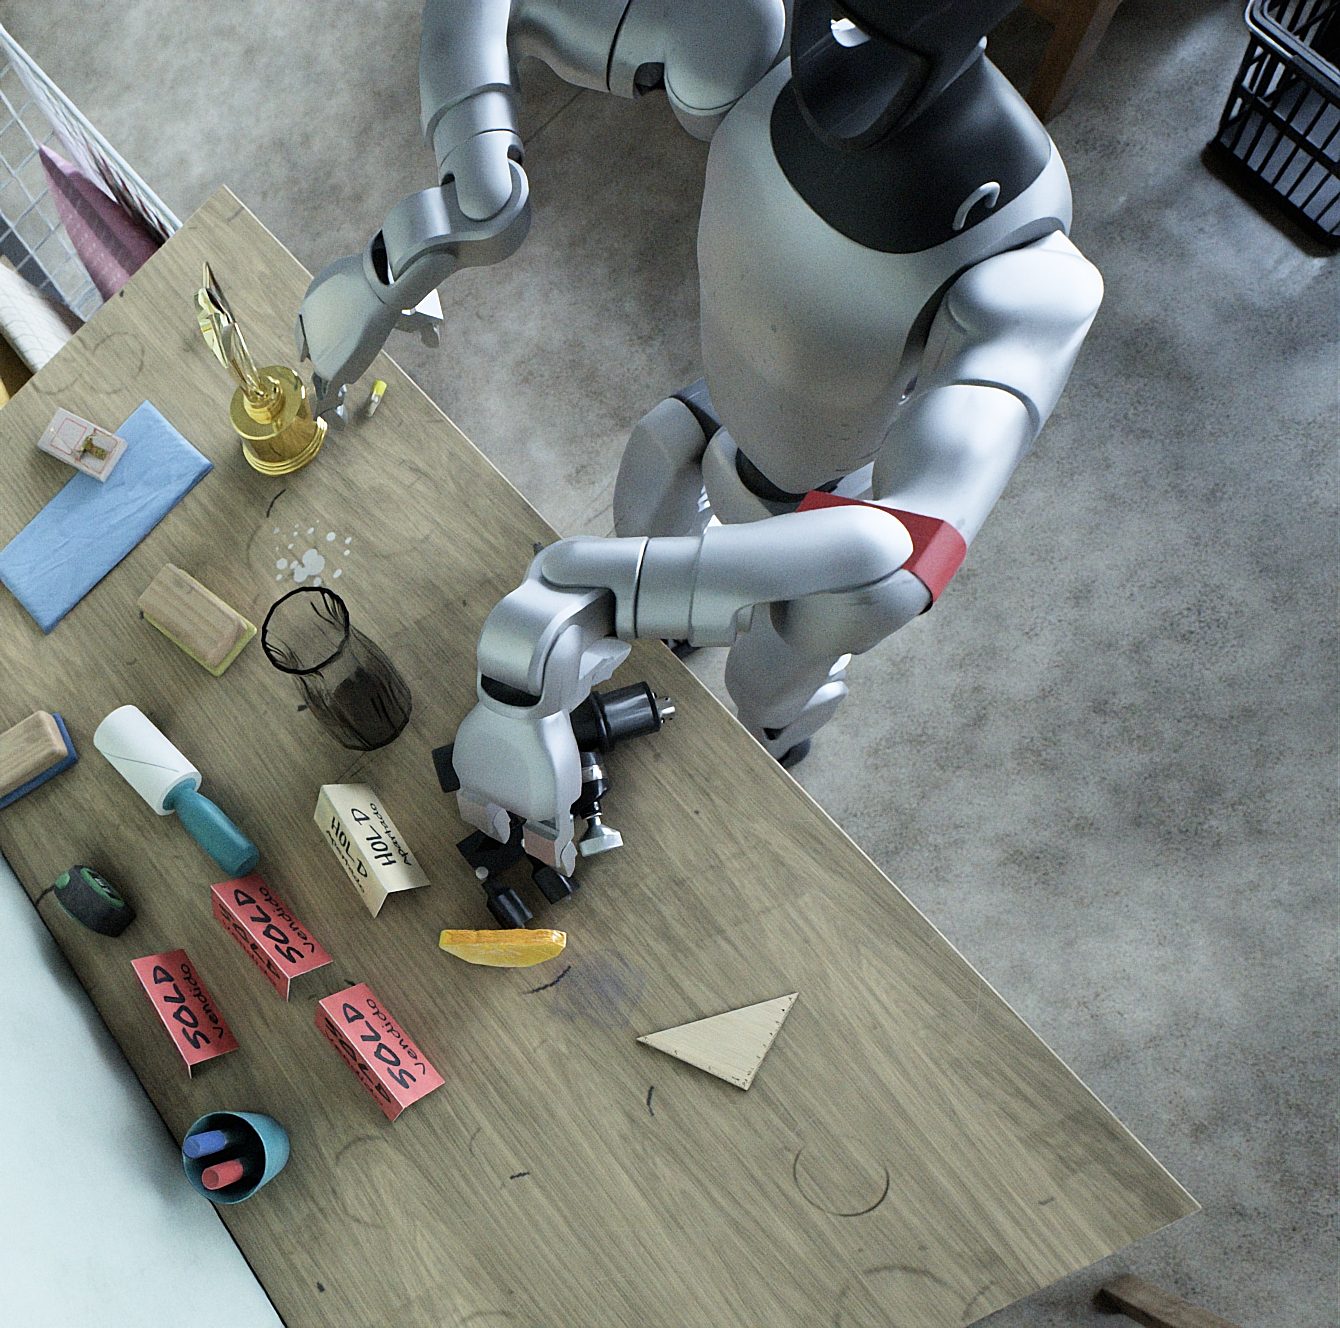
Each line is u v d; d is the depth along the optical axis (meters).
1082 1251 0.686
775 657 1.022
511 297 1.828
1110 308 1.467
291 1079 0.921
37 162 2.309
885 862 1.509
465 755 0.699
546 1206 0.824
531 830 0.713
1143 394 1.442
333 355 0.832
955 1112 0.722
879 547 0.531
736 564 0.558
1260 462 1.382
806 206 0.622
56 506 1.091
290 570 0.974
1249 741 1.357
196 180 2.129
